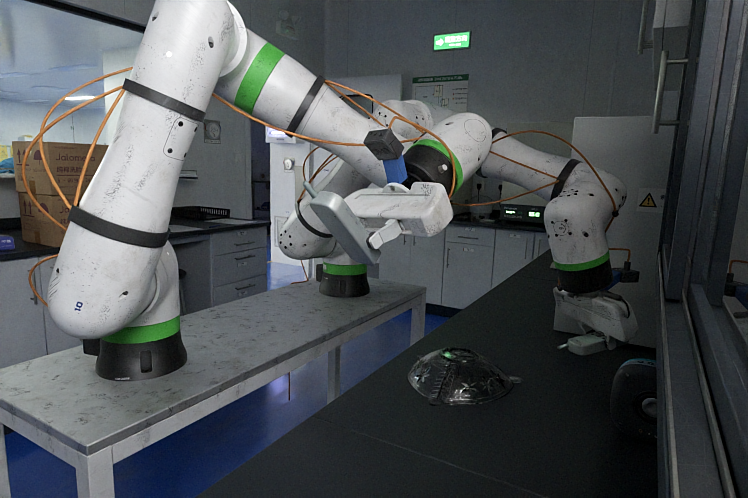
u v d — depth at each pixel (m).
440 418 0.818
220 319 1.184
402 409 0.844
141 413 0.736
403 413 0.831
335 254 1.370
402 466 0.684
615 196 0.964
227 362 0.933
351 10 4.854
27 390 0.795
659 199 1.113
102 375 0.848
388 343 3.515
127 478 1.939
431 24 4.469
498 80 4.241
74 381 0.833
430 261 4.122
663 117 1.088
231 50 0.702
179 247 3.221
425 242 4.121
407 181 0.741
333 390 1.792
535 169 1.033
